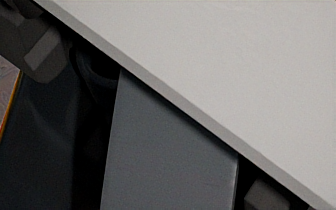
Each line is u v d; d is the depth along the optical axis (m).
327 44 0.062
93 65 0.144
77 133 0.148
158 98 0.117
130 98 0.118
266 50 0.068
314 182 0.077
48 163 0.147
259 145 0.080
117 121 0.117
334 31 0.060
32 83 0.154
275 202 0.118
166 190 0.115
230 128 0.081
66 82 0.153
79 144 0.147
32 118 0.151
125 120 0.117
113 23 0.083
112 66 0.143
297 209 0.118
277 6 0.063
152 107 0.117
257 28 0.067
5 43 0.142
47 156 0.147
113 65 0.143
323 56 0.063
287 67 0.067
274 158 0.079
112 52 0.089
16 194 0.145
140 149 0.116
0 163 0.148
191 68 0.078
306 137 0.073
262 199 0.119
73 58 0.155
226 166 0.113
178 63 0.079
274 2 0.063
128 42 0.084
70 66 0.154
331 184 0.075
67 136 0.148
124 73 0.118
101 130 0.148
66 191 0.144
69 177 0.145
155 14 0.076
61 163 0.146
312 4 0.060
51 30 0.144
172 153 0.115
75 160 0.146
